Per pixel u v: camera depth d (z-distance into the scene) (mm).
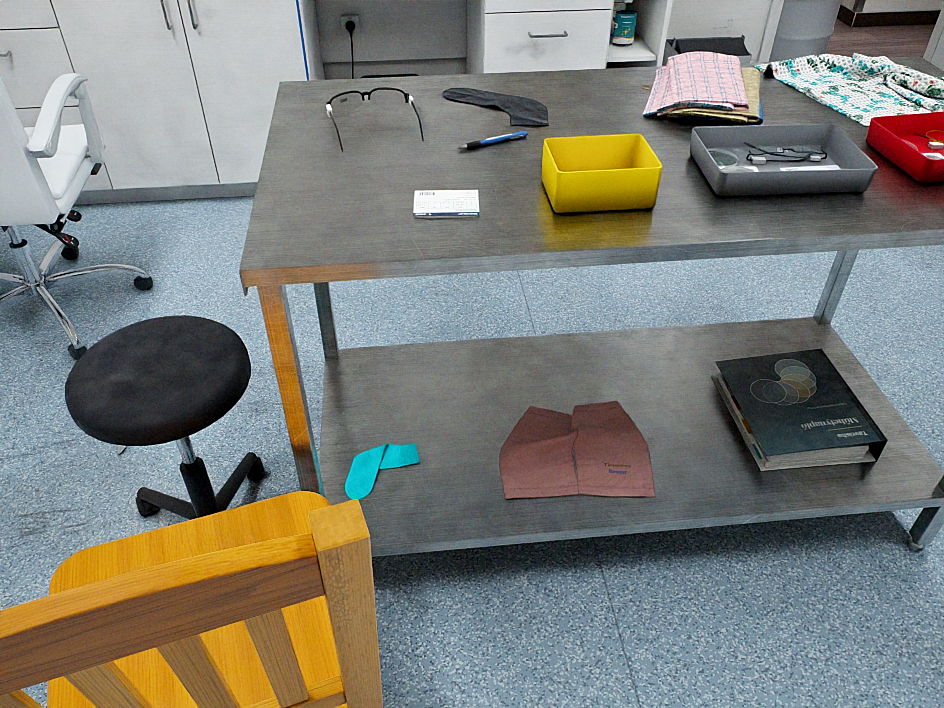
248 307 2480
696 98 1389
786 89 1537
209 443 2020
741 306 2480
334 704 906
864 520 1824
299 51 2648
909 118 1334
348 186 1227
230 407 1381
